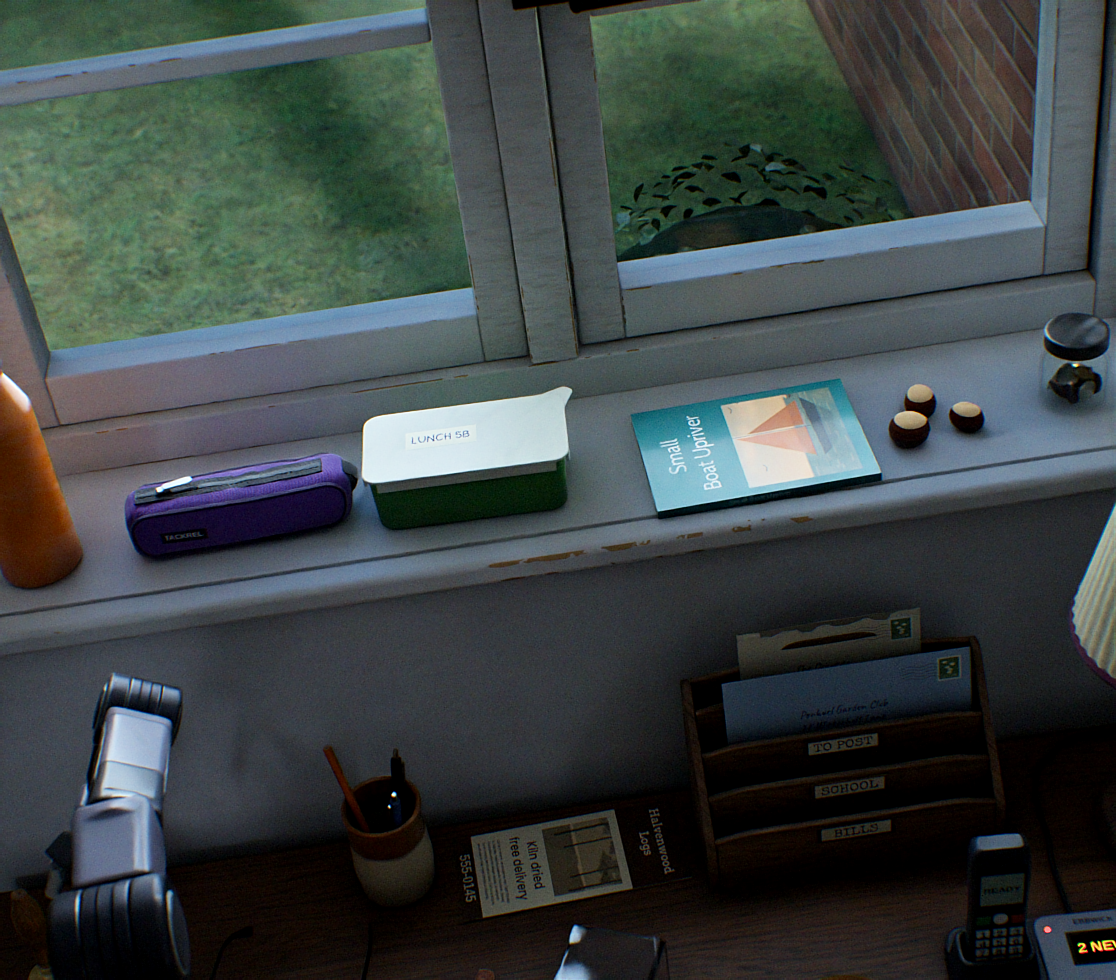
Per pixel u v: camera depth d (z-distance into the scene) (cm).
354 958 169.4
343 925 172.5
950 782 168.5
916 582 170.4
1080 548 169.8
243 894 176.7
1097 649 152.4
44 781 175.1
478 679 172.5
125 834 127.4
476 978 164.1
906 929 164.9
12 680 167.1
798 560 167.4
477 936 169.7
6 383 155.1
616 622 169.8
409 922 171.9
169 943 120.3
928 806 166.8
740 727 167.8
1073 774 176.5
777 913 167.9
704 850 169.7
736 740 168.4
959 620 173.8
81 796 153.4
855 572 168.9
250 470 165.2
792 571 168.1
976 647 167.6
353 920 172.8
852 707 167.7
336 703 172.6
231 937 169.6
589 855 175.4
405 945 169.9
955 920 165.1
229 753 175.2
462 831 179.7
